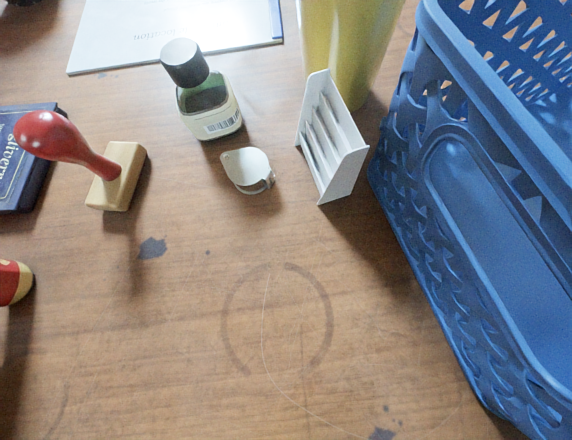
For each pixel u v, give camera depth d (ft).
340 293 0.510
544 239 0.202
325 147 0.517
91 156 0.516
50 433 0.470
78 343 0.521
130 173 0.600
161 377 0.486
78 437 0.464
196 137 0.620
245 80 0.727
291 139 0.646
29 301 0.560
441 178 0.553
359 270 0.522
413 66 0.290
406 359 0.462
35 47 0.860
